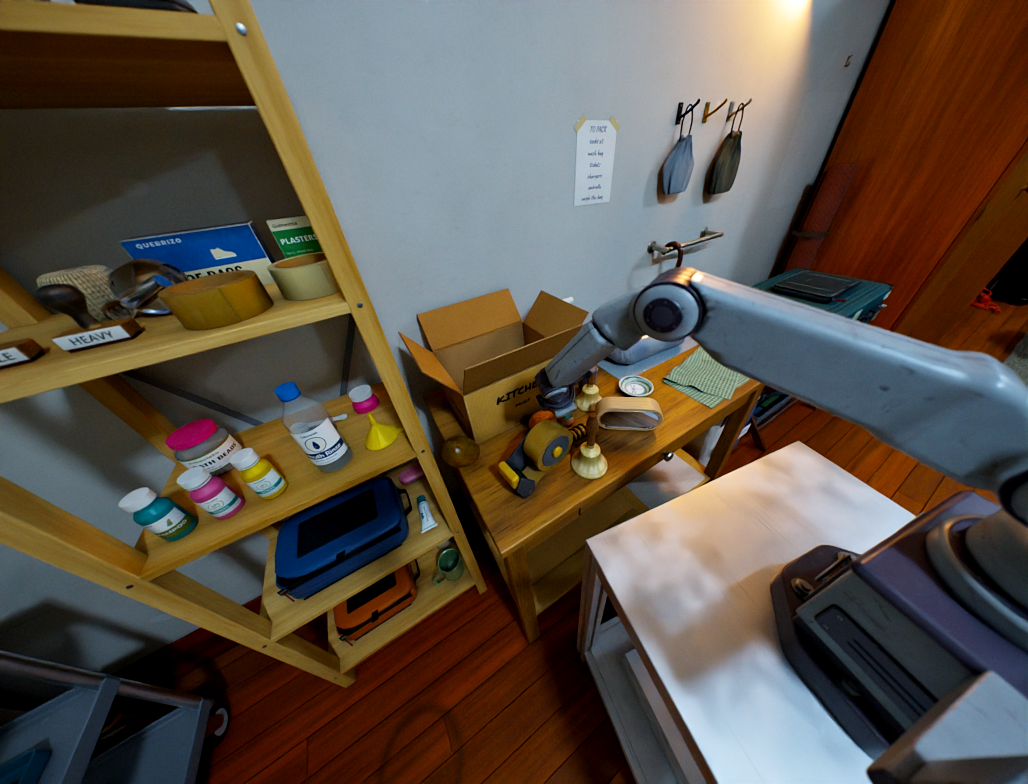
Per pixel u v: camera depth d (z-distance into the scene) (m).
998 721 0.207
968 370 0.208
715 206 1.273
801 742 0.334
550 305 0.858
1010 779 0.142
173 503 0.499
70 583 0.717
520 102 0.721
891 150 1.329
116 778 0.734
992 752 0.198
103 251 0.509
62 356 0.355
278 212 0.597
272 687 0.952
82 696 0.642
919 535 0.304
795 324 0.248
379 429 0.641
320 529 0.772
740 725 0.347
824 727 0.341
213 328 0.387
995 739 0.202
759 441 1.514
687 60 0.891
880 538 0.492
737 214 1.380
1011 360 1.912
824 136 1.440
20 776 0.556
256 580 0.983
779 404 1.635
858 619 0.304
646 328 0.323
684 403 0.816
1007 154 1.113
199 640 0.960
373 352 0.483
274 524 0.860
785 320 0.251
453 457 0.651
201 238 0.476
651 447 0.705
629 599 0.453
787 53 1.076
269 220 0.508
